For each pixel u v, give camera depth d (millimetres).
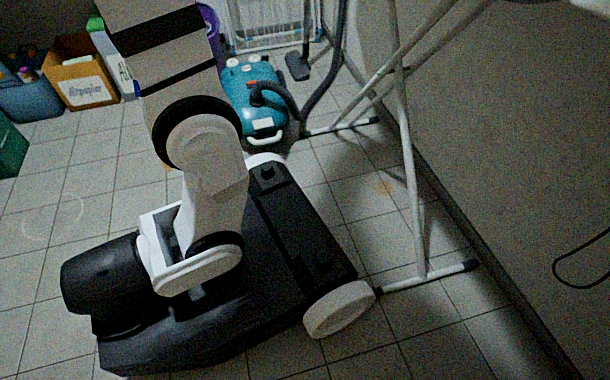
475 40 876
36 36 1752
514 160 842
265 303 814
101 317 736
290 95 1241
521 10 724
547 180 761
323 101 1619
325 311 781
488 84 868
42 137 1514
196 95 492
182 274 713
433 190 1232
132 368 763
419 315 949
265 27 2037
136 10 370
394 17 818
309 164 1349
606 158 623
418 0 1074
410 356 880
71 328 954
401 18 1196
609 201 636
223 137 510
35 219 1213
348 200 1224
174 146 490
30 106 1529
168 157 528
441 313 950
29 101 1509
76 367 887
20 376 876
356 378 851
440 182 1190
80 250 1122
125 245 718
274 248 913
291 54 1851
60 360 899
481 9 595
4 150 1314
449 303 968
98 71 1520
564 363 816
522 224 865
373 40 1454
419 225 952
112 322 765
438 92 1086
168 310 810
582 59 624
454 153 1079
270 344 911
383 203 1210
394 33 827
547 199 773
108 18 365
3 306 1002
